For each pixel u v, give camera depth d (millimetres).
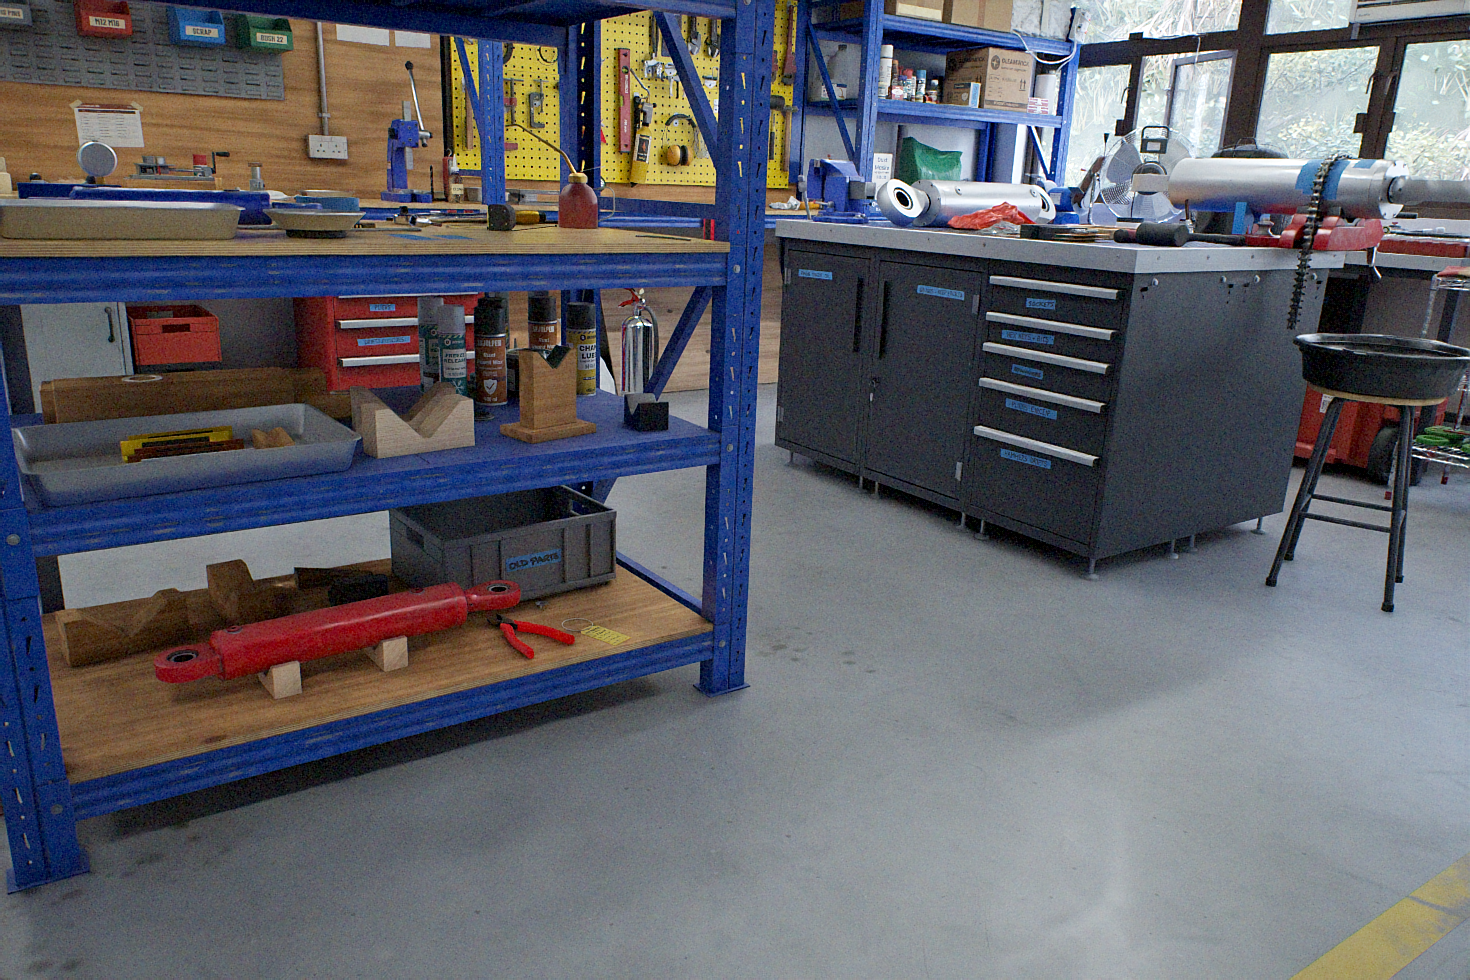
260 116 4228
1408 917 1622
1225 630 2677
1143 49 5763
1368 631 2705
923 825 1810
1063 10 5820
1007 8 5544
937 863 1710
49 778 1554
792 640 2522
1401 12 4662
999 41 5603
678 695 2233
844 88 5652
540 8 2244
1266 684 2387
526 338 4977
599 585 2378
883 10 5132
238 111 4180
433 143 4630
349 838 1717
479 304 2359
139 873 1613
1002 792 1919
